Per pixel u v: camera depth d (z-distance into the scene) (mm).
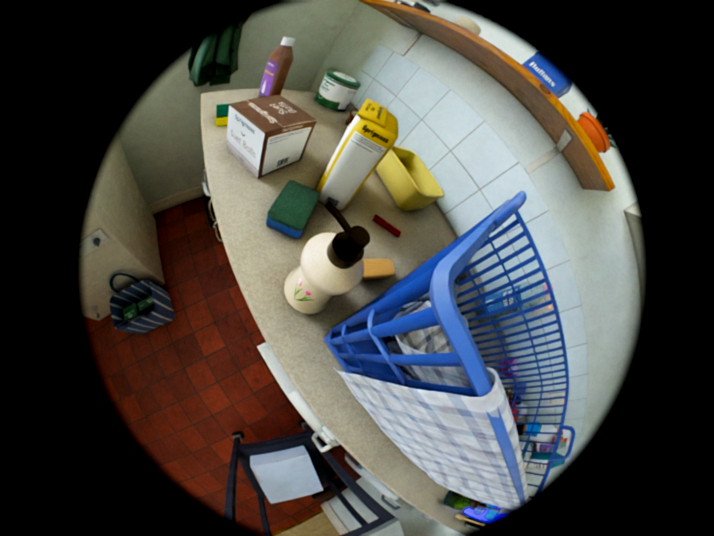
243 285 247
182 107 419
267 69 296
